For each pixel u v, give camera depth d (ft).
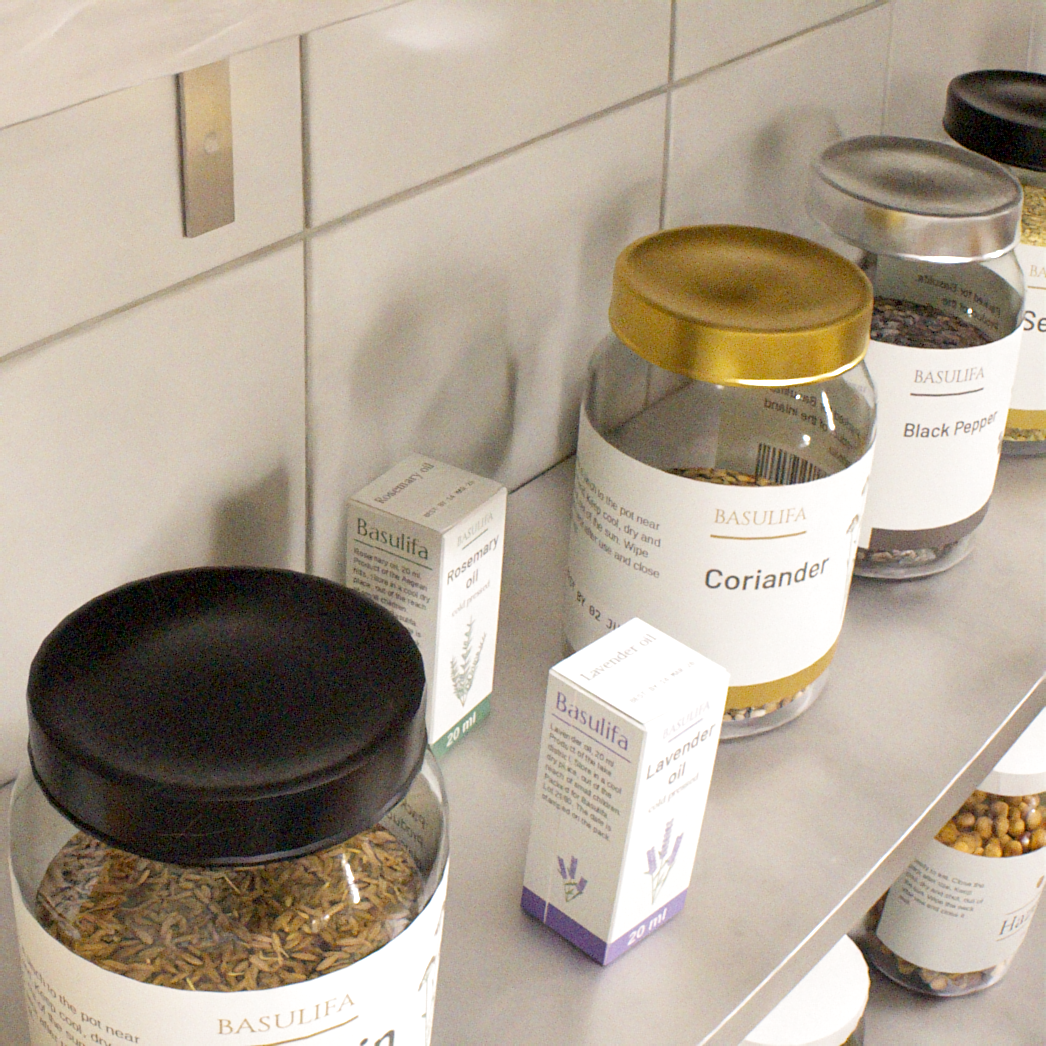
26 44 0.589
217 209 1.706
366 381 1.962
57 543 1.742
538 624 1.970
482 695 1.811
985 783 3.036
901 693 1.787
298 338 1.865
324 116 1.775
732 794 1.685
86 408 1.705
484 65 1.911
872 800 1.646
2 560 1.703
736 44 2.243
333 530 2.016
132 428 1.753
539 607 1.998
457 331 2.040
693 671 1.425
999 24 2.839
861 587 1.967
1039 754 3.032
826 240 2.603
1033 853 3.061
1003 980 3.279
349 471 1.998
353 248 1.872
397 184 1.882
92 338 1.678
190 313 1.750
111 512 1.775
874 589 1.960
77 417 1.701
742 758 1.730
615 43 2.058
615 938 1.490
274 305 1.824
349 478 2.002
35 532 1.718
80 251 1.631
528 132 2.002
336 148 1.802
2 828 1.745
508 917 1.574
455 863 1.646
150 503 1.807
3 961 1.582
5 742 1.793
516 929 1.559
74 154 1.587
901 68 2.608
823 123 2.478
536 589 2.030
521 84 1.964
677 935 1.525
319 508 1.986
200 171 1.675
